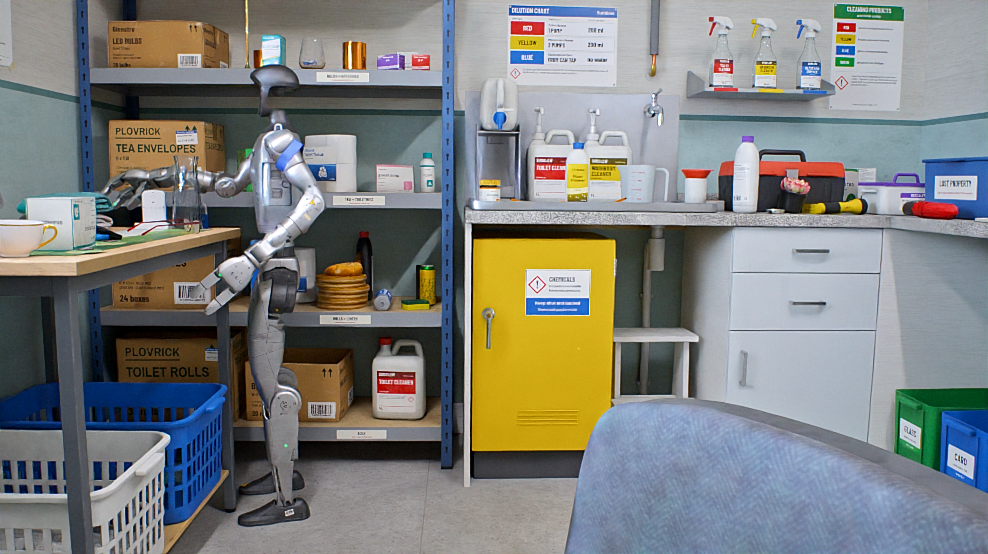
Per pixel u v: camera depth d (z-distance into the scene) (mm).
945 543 419
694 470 608
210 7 2890
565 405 2574
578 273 2522
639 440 660
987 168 2193
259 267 2083
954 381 2596
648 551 638
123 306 2657
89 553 1395
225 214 2986
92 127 2647
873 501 469
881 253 2534
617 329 2878
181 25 2573
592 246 2514
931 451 2363
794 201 2575
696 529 598
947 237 2533
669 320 3118
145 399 2242
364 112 2964
